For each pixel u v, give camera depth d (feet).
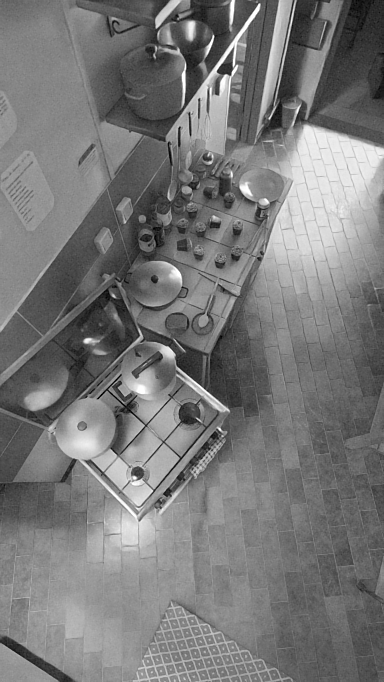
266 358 8.491
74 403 4.810
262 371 8.368
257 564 6.888
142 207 5.639
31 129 3.107
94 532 7.110
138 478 4.909
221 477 7.489
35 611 6.625
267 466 7.572
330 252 9.636
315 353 8.533
